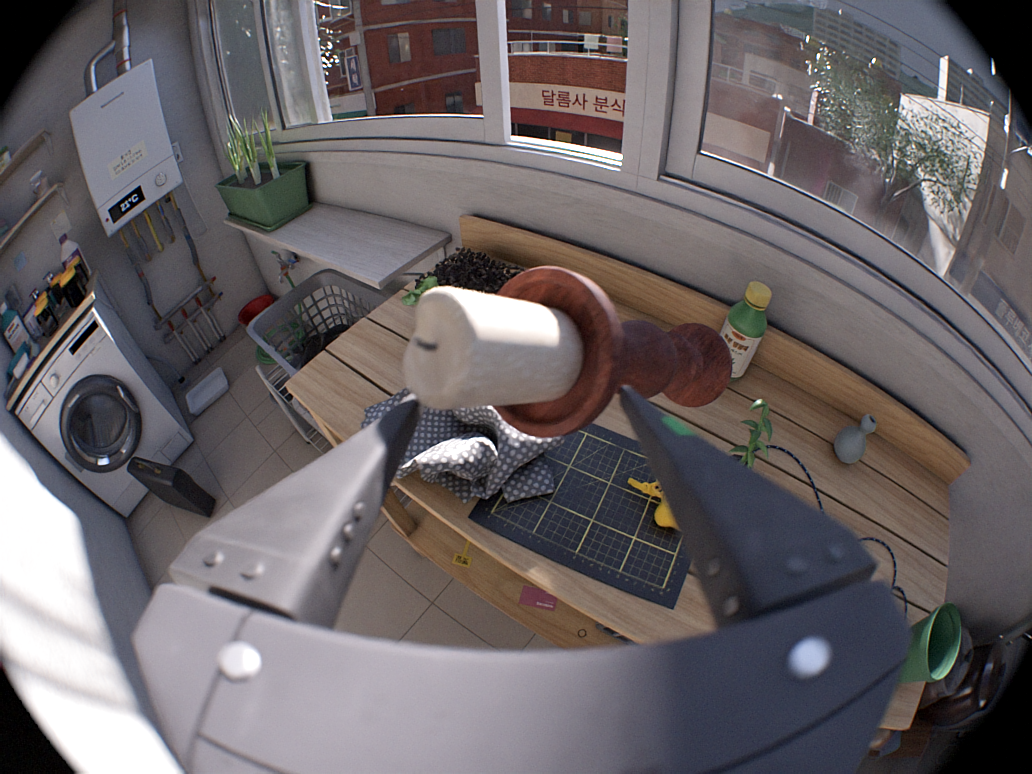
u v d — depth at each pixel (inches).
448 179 28.03
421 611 40.25
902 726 4.82
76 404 30.42
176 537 43.71
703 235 19.51
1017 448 7.44
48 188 19.52
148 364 55.02
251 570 2.16
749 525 2.59
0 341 17.59
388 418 4.87
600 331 5.57
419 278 25.18
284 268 57.14
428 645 37.49
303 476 3.48
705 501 3.02
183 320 63.49
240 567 2.19
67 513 25.40
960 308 10.52
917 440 14.53
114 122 24.43
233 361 69.58
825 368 17.69
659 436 4.24
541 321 5.40
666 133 17.75
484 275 25.36
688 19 12.02
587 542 15.11
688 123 16.91
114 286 44.90
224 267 67.74
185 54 31.78
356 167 33.11
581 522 15.71
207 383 65.09
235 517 2.73
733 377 19.86
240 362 69.20
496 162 25.03
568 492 16.65
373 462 3.84
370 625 38.78
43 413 24.81
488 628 38.93
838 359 17.90
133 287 49.27
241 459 54.01
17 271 20.10
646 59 14.42
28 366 21.50
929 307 12.68
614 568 14.29
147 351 57.40
